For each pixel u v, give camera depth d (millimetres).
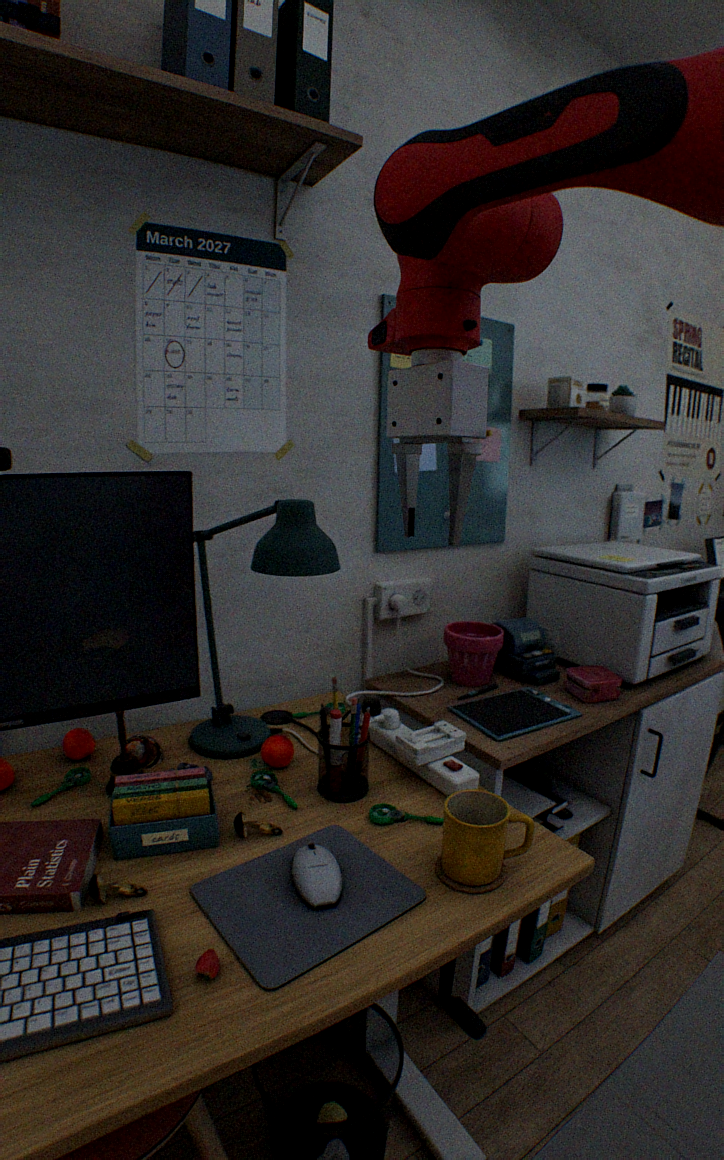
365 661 1343
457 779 843
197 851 705
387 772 927
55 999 445
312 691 1287
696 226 1889
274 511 838
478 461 1434
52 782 832
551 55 1365
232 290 1028
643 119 280
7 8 604
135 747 899
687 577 1332
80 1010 441
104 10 798
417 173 389
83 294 887
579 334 1595
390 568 1351
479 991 1171
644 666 1281
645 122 279
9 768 795
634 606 1257
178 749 972
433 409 547
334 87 1053
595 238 1575
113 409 953
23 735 950
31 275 834
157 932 548
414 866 695
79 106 751
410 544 1357
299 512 785
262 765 933
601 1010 1166
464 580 1492
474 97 1250
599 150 301
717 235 1986
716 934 1368
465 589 1500
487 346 1387
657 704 1260
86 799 797
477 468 1436
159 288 954
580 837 1389
